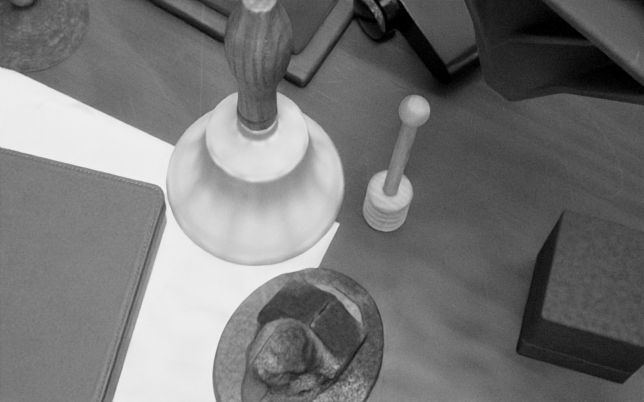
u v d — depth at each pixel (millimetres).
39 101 597
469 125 601
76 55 611
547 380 541
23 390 513
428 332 549
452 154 593
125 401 528
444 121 602
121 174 580
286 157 528
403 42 623
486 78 378
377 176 558
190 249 563
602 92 333
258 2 444
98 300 534
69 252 544
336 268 562
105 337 526
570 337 509
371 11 600
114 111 597
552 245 526
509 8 341
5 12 605
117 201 558
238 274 559
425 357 544
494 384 539
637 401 537
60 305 532
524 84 369
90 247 546
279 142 528
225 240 556
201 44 617
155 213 556
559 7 300
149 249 560
